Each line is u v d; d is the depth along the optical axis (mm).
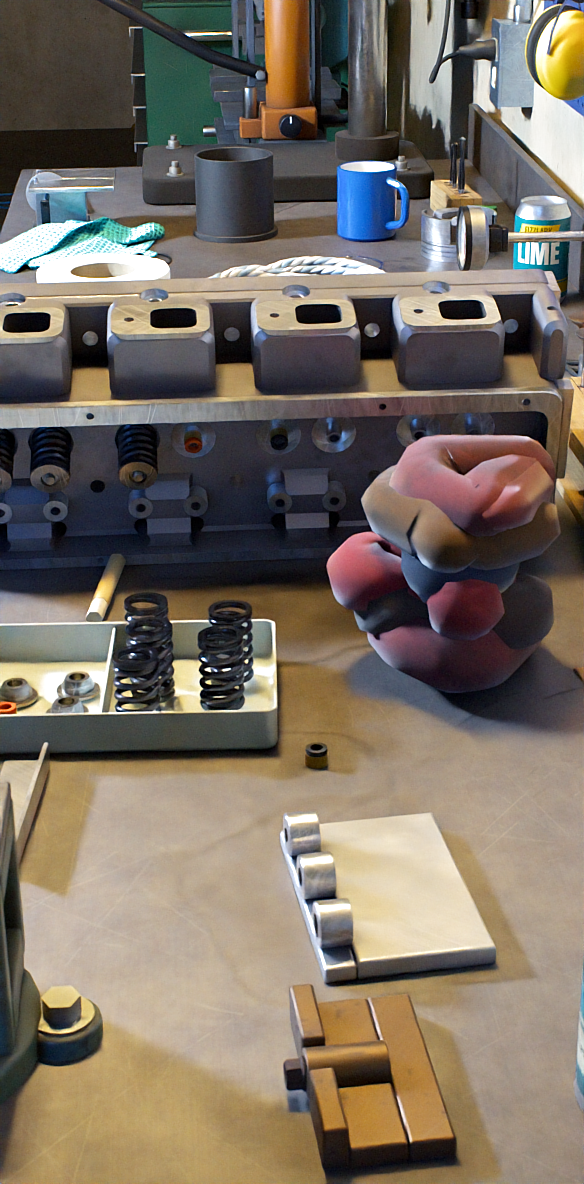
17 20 8199
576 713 1221
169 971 960
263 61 4140
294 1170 822
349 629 1343
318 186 2692
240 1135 844
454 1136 825
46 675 1275
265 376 1394
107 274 2166
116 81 8342
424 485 1197
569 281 2266
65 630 1290
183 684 1261
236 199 2447
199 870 1049
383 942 962
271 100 2941
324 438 1452
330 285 1438
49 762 1152
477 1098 866
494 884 1033
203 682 1213
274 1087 874
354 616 1364
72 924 1001
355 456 1454
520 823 1093
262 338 1376
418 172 2701
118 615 1371
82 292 1425
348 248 2435
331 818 1100
